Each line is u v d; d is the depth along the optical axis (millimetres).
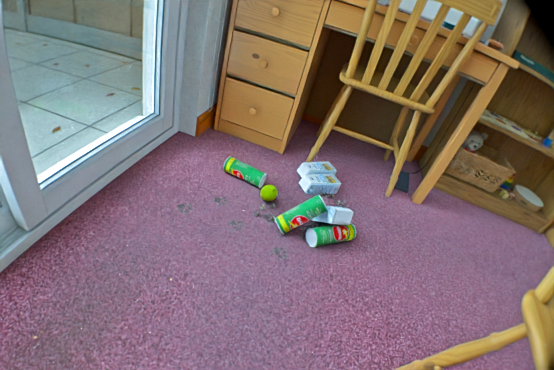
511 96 1412
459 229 1338
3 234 768
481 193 1503
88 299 734
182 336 719
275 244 1020
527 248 1354
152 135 1262
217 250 947
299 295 883
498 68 988
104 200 1006
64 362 609
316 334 798
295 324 808
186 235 967
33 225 800
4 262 727
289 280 917
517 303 1041
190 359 682
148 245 905
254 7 1155
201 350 703
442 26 1036
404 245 1163
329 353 763
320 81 1714
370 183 1472
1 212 742
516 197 1530
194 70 1259
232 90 1397
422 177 1656
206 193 1148
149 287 800
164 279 829
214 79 1418
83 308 713
